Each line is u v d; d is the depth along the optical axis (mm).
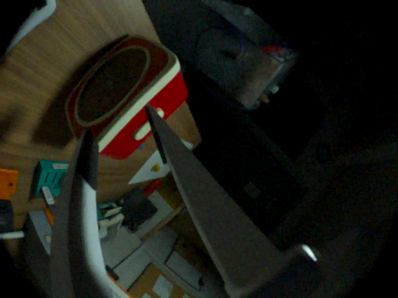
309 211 1620
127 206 468
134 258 636
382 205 487
